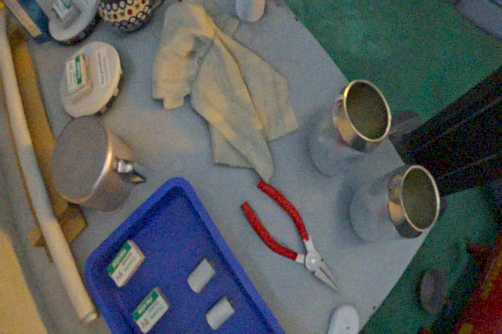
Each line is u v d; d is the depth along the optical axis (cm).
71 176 23.7
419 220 24.6
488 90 53.6
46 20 34.5
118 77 32.2
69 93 31.0
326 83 36.2
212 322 26.7
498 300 73.0
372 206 25.7
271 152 33.6
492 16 10.0
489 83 53.6
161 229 30.5
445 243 116.0
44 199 27.1
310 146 32.3
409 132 97.2
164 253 30.0
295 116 34.8
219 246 27.5
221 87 33.9
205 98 33.1
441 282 107.9
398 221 21.9
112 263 27.7
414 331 106.0
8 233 27.4
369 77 133.9
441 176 81.0
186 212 31.1
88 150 24.4
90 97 31.0
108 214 30.9
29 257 28.8
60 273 25.0
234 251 30.8
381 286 30.5
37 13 31.8
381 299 30.1
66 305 28.0
